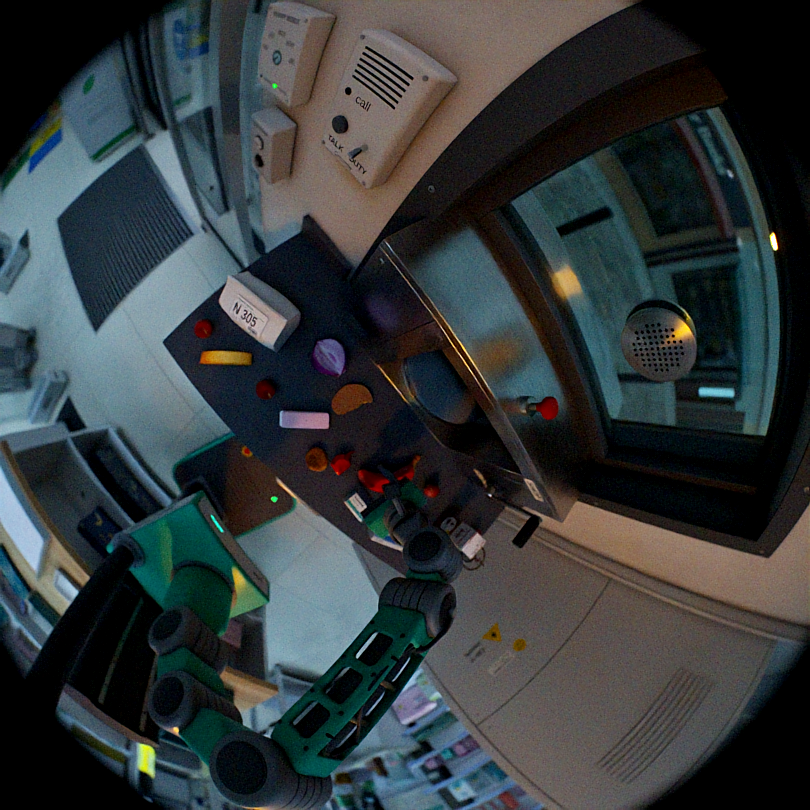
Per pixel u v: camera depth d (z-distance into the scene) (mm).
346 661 193
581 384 368
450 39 68
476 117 130
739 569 140
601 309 2745
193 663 169
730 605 158
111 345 838
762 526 108
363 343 530
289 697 1084
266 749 72
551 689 347
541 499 426
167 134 669
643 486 347
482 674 493
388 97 129
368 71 107
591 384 380
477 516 739
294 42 78
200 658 202
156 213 836
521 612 604
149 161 681
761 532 105
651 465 336
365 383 572
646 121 65
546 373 365
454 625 695
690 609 249
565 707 279
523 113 106
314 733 105
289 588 1359
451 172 196
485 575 797
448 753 715
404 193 261
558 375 379
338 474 531
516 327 332
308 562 1413
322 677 174
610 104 75
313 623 1427
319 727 117
